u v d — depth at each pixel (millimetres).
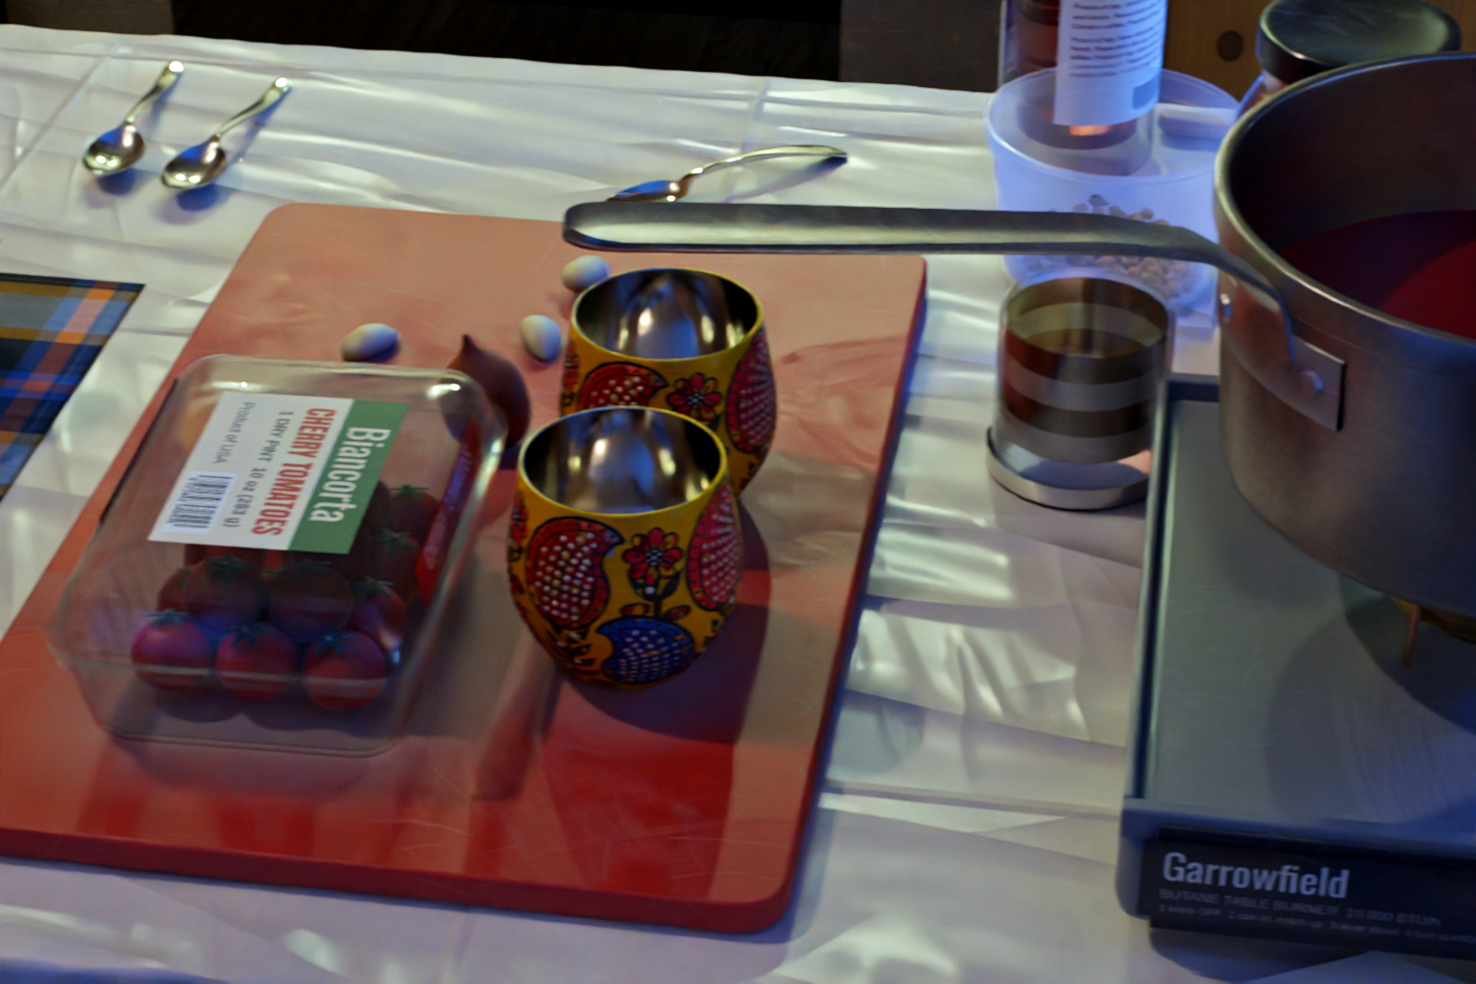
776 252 864
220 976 976
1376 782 980
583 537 1035
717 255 1357
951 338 1322
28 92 1531
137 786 1040
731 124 1499
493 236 1373
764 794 1035
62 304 1347
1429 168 1095
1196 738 1000
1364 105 1075
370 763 1050
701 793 1036
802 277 1340
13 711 1075
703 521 1044
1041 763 1072
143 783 1041
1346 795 975
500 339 1295
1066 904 1008
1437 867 946
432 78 1543
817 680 1090
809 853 1030
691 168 1459
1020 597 1157
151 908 1007
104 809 1029
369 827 1021
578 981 976
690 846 1012
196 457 1090
